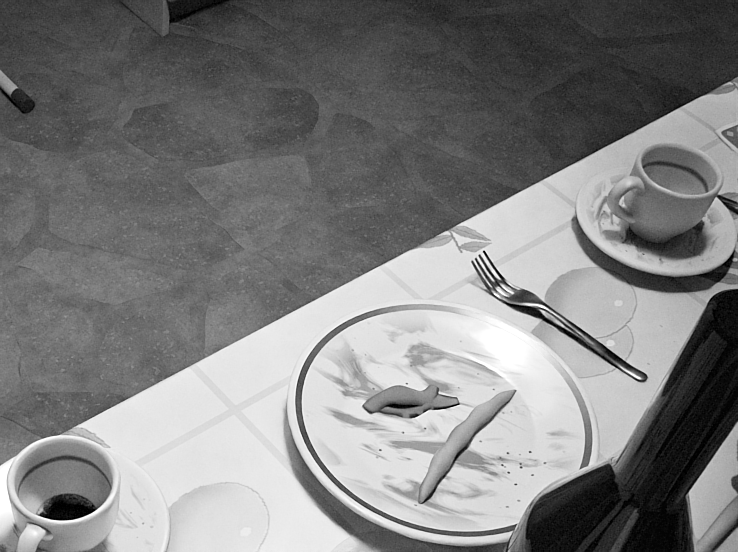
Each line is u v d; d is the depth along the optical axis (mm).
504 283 796
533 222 835
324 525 669
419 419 710
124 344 1773
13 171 1993
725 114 925
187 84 2167
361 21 2323
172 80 2171
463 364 739
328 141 2092
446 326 750
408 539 666
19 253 1878
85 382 1725
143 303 1828
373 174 2045
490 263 792
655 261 799
